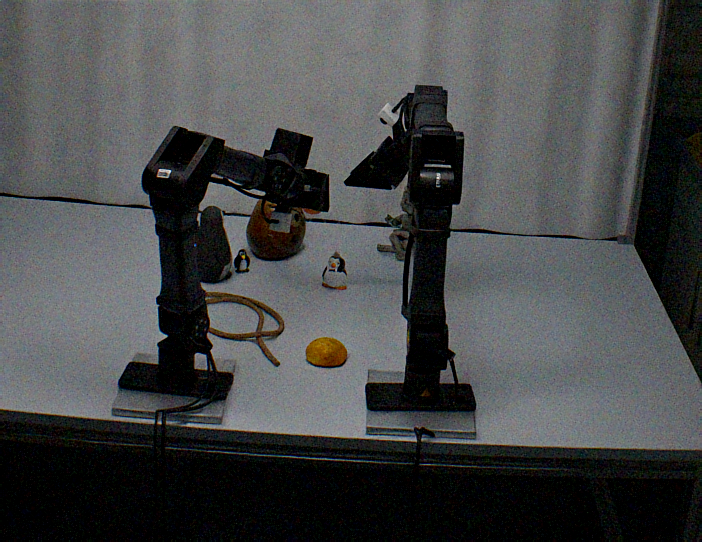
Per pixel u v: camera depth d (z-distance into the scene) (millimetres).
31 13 2436
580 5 2529
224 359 1950
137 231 2432
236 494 2779
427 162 1854
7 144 2513
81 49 2475
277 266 2345
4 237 2314
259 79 2514
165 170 1705
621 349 2140
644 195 3297
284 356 1986
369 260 2425
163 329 1797
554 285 2396
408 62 2534
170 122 2517
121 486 2744
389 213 2631
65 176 2550
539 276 2433
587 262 2530
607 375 2037
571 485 2975
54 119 2513
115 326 2013
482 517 2800
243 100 2528
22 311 2018
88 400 1764
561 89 2573
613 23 2543
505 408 1893
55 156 2536
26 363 1846
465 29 2525
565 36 2540
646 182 3289
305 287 2264
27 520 2553
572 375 2026
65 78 2490
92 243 2343
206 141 1730
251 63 2508
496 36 2540
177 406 1758
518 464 1819
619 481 3011
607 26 2547
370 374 1929
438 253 1832
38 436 1731
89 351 1915
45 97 2494
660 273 3367
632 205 2628
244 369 1925
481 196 2639
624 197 2670
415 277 1833
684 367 2091
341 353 1976
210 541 2583
